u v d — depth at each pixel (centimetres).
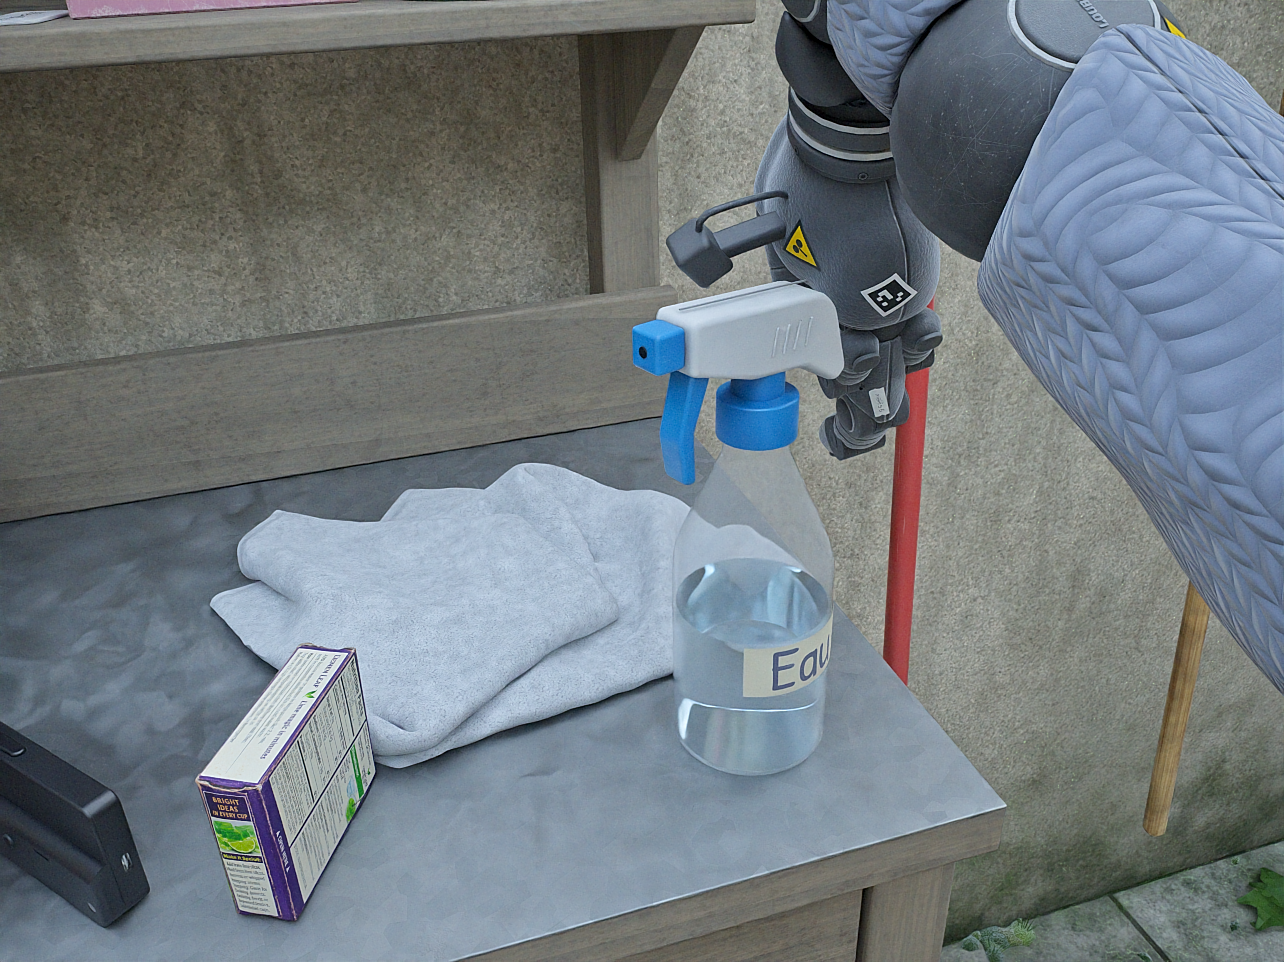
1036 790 133.2
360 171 77.0
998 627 118.0
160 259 75.6
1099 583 119.8
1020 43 30.0
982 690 121.9
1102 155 28.2
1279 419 24.5
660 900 44.0
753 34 81.0
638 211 77.8
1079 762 133.3
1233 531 25.6
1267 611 25.3
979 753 126.7
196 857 46.7
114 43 50.8
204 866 46.2
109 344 77.1
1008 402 104.3
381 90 75.0
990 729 125.3
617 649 57.4
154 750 52.6
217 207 75.2
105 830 41.9
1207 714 136.8
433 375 76.8
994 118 30.4
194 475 74.8
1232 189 26.5
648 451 79.0
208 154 73.5
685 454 42.2
